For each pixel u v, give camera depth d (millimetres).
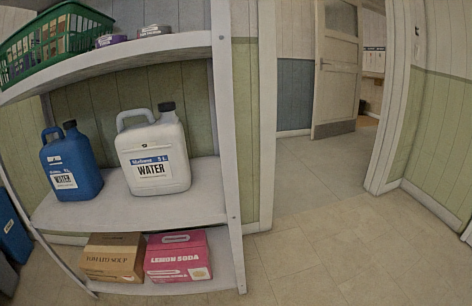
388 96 1064
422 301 457
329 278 755
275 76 744
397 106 1013
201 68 674
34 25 190
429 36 819
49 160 405
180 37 302
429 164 1054
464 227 675
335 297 651
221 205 522
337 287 699
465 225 669
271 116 811
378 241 906
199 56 544
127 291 570
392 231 949
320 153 2062
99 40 297
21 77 236
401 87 948
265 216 1045
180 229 958
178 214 484
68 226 386
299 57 2155
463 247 599
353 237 975
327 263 841
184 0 548
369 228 1016
